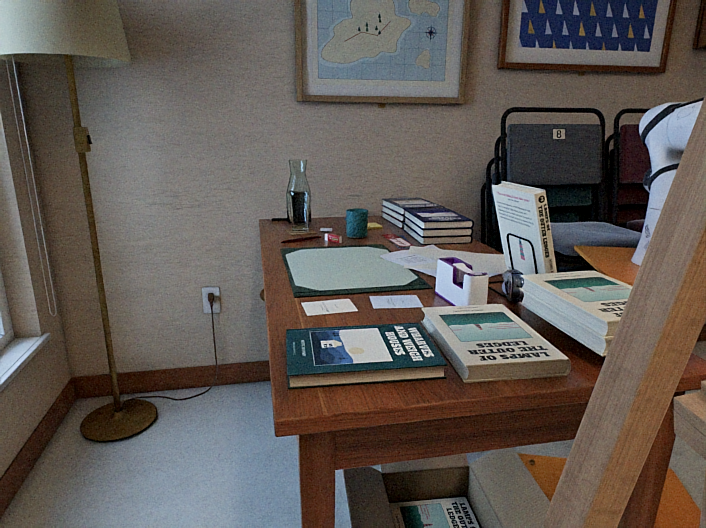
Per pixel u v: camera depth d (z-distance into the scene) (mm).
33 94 1754
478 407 696
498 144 1954
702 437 595
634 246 1614
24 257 1707
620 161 1992
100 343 2038
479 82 2053
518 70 2072
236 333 2142
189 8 1776
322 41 1882
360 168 2053
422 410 679
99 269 1743
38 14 1373
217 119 1894
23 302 1746
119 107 1818
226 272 2061
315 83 1918
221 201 1979
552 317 881
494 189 1151
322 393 702
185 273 2029
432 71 1993
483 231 2104
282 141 1963
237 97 1887
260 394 2117
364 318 971
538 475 1622
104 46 1472
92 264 1948
